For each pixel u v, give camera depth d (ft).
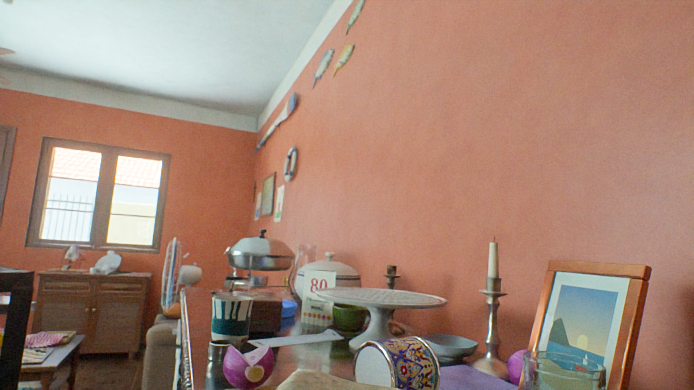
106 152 13.676
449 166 3.925
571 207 2.643
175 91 13.747
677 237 2.061
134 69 12.162
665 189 2.137
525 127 3.082
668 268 2.084
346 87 6.880
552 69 2.905
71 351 8.242
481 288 3.335
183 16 9.107
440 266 3.885
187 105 14.763
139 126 14.066
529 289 2.884
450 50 4.123
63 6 9.021
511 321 3.004
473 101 3.693
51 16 9.474
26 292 3.448
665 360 2.051
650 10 2.309
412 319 4.235
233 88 13.143
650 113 2.248
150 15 9.155
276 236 10.634
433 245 4.030
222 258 14.770
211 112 15.082
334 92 7.451
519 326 2.930
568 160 2.702
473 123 3.659
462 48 3.936
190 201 14.509
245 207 15.270
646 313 2.157
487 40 3.604
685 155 2.068
